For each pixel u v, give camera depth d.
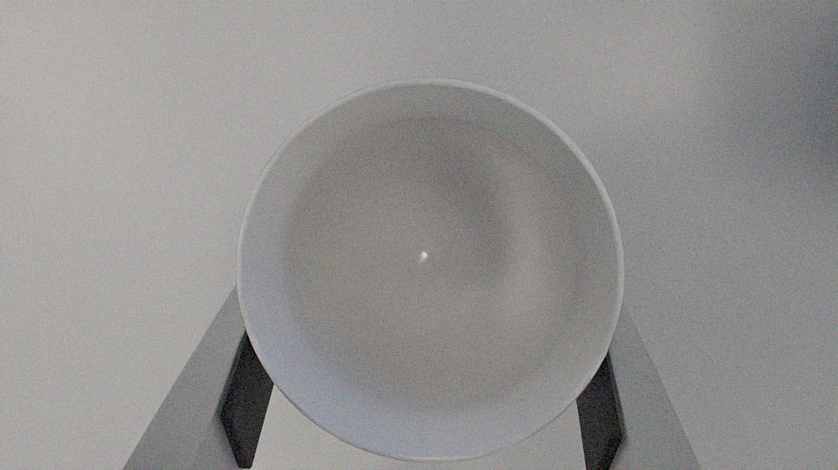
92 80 0.152
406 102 0.082
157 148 0.151
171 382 0.156
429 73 0.142
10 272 0.159
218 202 0.151
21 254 0.158
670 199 0.139
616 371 0.082
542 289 0.106
